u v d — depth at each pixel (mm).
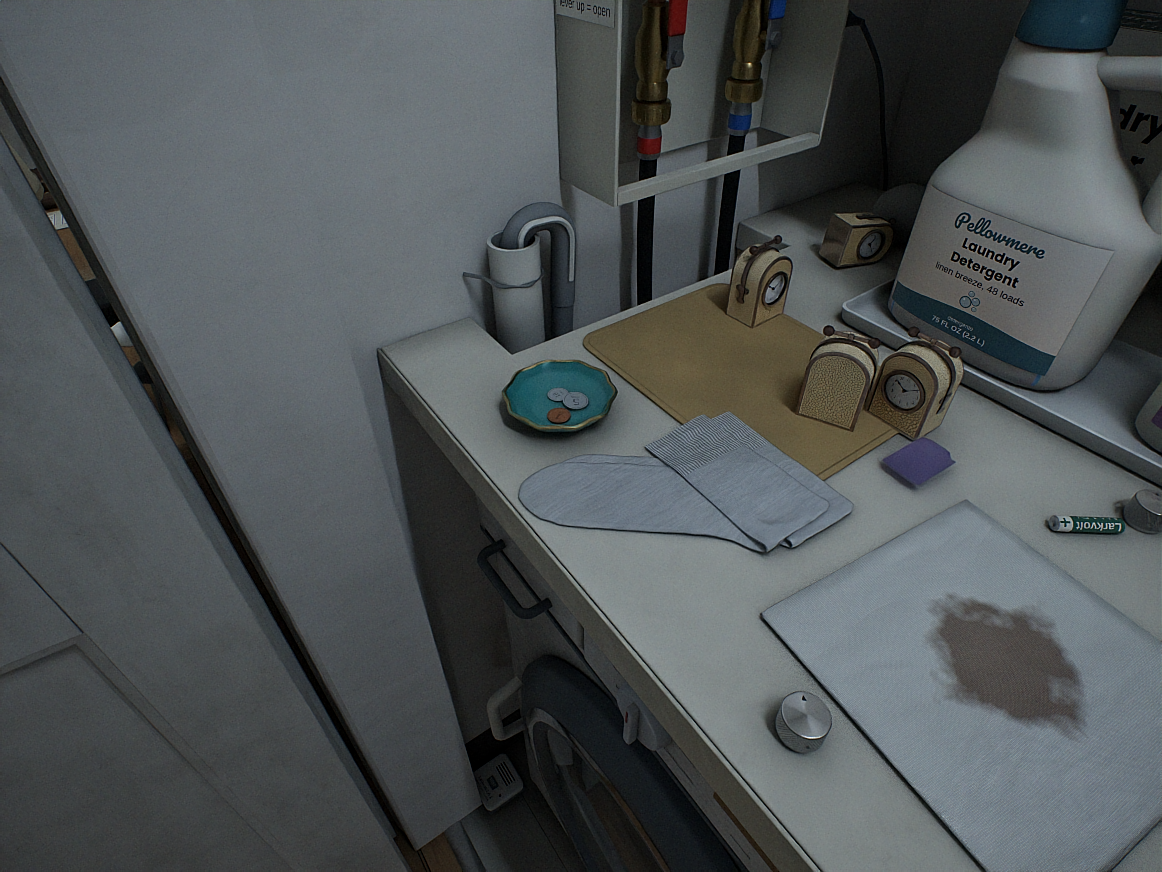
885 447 504
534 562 463
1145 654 367
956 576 408
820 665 364
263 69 393
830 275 709
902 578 408
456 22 503
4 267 321
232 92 390
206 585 492
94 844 603
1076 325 499
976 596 397
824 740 329
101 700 515
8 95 362
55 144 356
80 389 370
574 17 523
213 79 381
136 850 640
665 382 564
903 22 798
